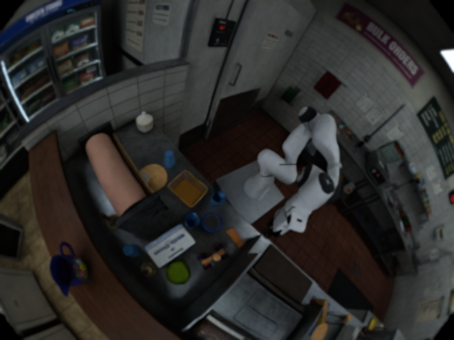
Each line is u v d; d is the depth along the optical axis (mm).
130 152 836
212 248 721
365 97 1599
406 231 1570
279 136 2834
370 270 1906
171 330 297
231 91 1649
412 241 1567
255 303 513
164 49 972
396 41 664
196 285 602
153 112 1053
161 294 529
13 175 713
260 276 631
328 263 1784
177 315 492
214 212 797
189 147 2083
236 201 1032
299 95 2418
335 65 1661
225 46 1061
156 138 943
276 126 2979
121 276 506
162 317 464
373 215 2374
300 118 703
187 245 637
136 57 1317
